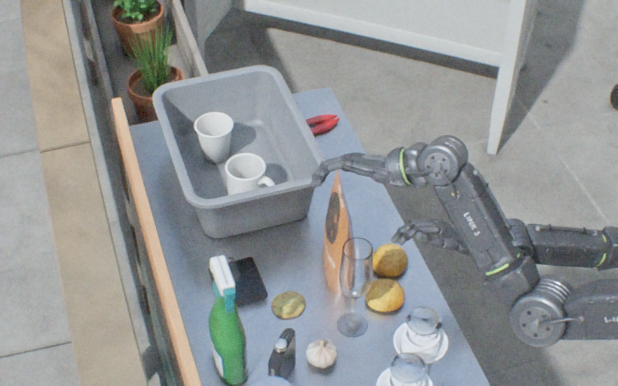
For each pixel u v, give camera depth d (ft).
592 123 11.539
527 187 10.691
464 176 4.695
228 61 12.362
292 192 6.093
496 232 4.717
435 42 11.468
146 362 8.904
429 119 11.541
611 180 10.790
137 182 6.218
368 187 6.625
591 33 12.992
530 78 12.182
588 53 12.632
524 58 12.171
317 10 11.810
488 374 8.836
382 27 11.606
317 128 7.013
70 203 6.056
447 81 12.099
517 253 4.781
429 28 11.385
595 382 8.740
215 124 6.768
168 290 5.556
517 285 4.733
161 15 9.258
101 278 5.601
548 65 12.402
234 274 5.942
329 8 11.723
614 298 4.461
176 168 6.078
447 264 9.843
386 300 5.771
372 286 5.843
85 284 5.564
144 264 7.386
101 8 10.203
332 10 11.728
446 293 9.559
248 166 6.465
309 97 7.343
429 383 4.949
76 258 5.713
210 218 6.045
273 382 4.788
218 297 5.026
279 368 5.148
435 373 5.492
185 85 6.719
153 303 7.361
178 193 6.566
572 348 9.047
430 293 5.936
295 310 5.794
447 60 12.430
